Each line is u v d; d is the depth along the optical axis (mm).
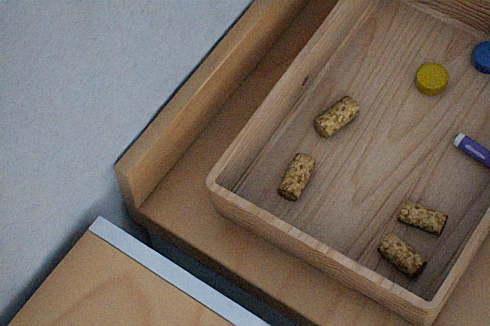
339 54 1197
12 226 978
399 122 1152
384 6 1225
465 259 1017
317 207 1110
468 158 1126
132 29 984
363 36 1207
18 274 1032
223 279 1165
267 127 1130
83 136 1006
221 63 1128
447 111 1155
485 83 1168
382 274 1071
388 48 1198
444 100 1161
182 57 1096
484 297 1062
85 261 1052
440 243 1083
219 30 1138
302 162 1109
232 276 1105
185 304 1024
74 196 1049
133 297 1031
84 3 897
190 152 1161
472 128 1143
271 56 1213
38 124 930
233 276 1104
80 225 1091
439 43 1197
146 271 1043
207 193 1136
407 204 1080
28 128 920
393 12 1220
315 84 1180
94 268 1048
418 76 1161
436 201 1105
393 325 1054
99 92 991
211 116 1172
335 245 1089
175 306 1024
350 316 1061
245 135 1096
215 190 1068
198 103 1127
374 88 1174
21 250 1014
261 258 1097
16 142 915
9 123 892
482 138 1137
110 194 1113
